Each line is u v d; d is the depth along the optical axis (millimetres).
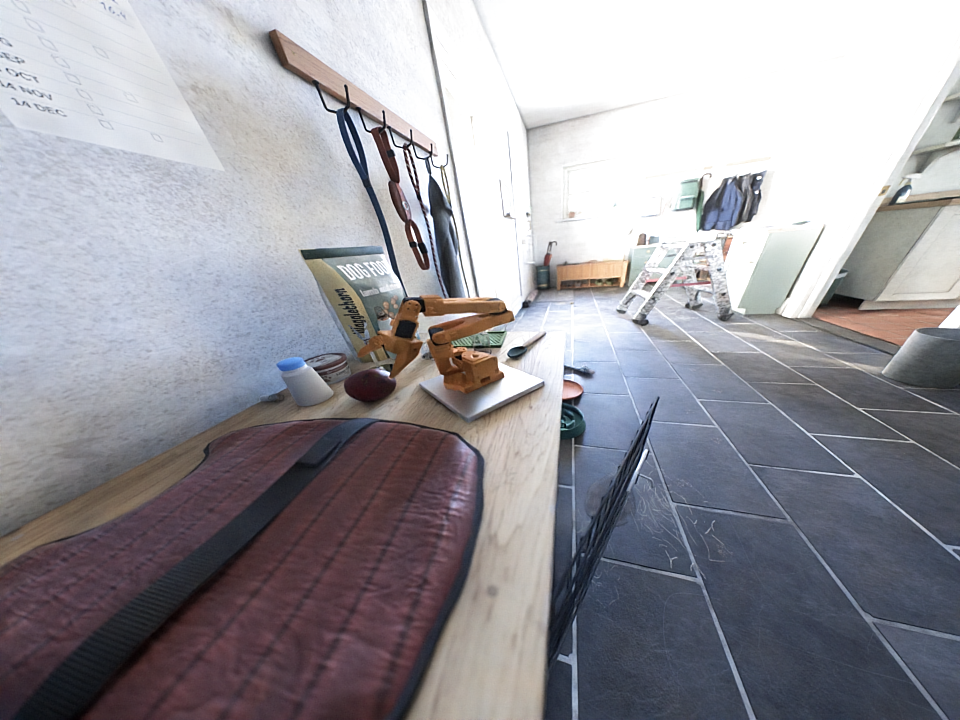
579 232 3916
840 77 1697
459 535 219
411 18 986
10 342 294
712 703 430
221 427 436
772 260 1934
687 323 2132
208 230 452
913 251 1724
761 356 1500
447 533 219
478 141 1952
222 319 474
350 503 254
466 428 370
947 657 450
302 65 575
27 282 303
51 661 168
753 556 613
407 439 333
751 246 2024
